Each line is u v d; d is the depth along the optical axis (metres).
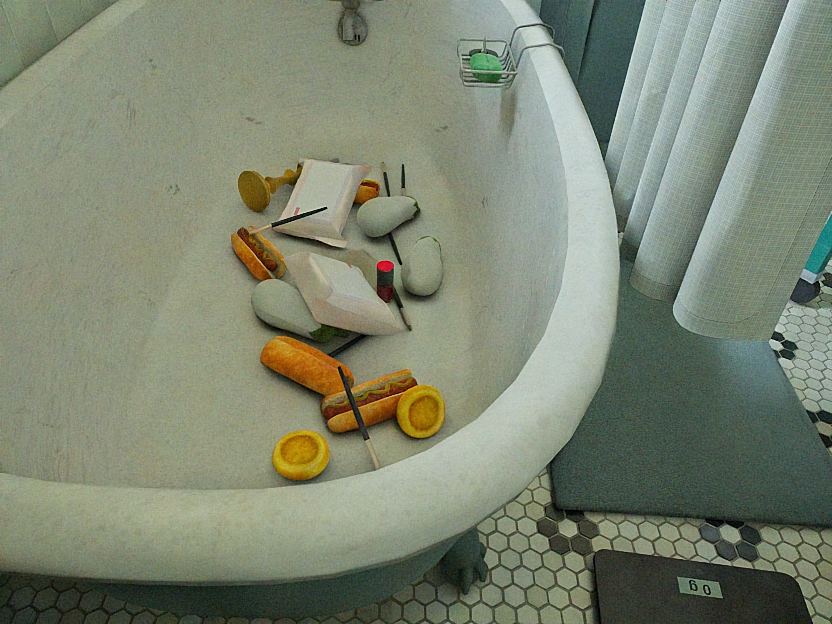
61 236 0.847
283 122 1.574
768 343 1.342
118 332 0.967
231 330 1.071
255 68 1.492
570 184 0.677
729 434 1.160
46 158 0.819
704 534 1.015
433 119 1.542
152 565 0.350
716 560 0.982
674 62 0.630
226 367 1.006
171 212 1.192
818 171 0.509
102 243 0.956
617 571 0.937
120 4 1.066
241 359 1.021
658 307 1.428
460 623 0.896
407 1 1.486
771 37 0.493
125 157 1.039
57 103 0.849
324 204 1.255
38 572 0.356
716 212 0.563
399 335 1.077
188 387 0.970
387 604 0.912
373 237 1.296
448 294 1.158
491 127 1.238
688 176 0.581
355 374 1.006
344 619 0.894
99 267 0.941
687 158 0.573
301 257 1.088
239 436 0.905
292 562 0.355
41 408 0.736
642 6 1.528
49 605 0.893
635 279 0.675
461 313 1.113
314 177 1.296
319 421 0.932
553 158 0.765
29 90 0.802
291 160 1.519
